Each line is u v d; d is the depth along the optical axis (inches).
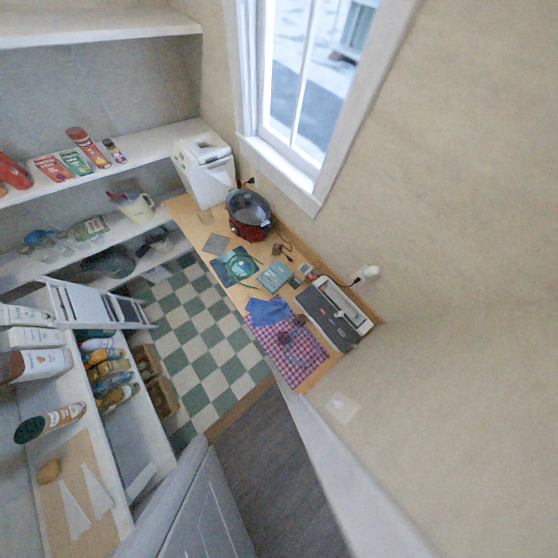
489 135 10.74
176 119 38.90
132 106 33.33
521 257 12.54
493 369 11.00
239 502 45.25
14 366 25.23
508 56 8.96
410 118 13.07
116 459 38.31
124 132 35.40
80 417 29.51
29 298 37.76
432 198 14.71
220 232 38.39
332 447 13.63
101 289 51.23
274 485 47.09
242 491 46.16
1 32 17.82
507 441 7.93
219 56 25.03
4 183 27.44
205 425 51.54
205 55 27.28
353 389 19.14
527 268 12.60
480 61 9.64
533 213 11.06
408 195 15.98
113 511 25.54
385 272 23.02
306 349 28.98
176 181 49.59
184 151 31.18
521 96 9.27
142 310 64.71
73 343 34.75
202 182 34.43
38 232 38.22
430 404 11.83
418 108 12.47
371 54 12.55
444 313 19.64
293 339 29.53
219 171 34.87
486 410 9.44
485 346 12.74
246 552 38.78
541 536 5.62
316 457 14.04
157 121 37.20
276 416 53.72
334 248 28.59
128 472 37.18
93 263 45.26
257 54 22.54
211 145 32.24
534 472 6.74
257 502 45.48
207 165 32.38
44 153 31.19
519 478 6.86
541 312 12.05
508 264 13.28
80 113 30.23
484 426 8.93
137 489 31.98
